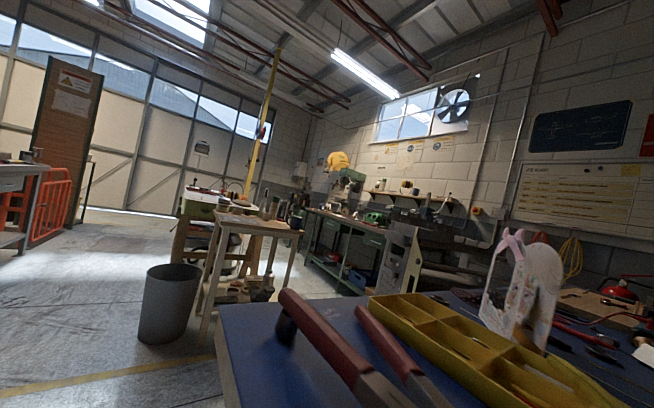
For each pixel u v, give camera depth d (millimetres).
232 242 2402
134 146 3941
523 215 1854
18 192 2510
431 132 2818
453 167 2426
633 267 1380
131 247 2587
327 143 4767
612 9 1660
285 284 1619
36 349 1102
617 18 1631
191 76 4288
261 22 2978
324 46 2575
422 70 3023
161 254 2589
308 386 164
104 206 3817
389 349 193
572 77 1771
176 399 1022
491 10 2110
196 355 1291
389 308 330
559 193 1702
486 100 2275
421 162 2770
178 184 4385
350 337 237
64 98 2525
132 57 3769
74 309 1424
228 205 1644
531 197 1832
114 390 998
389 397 126
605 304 704
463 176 2321
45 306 1392
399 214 1731
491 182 2102
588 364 305
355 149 3921
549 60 1912
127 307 1558
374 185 3369
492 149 2146
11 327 1191
